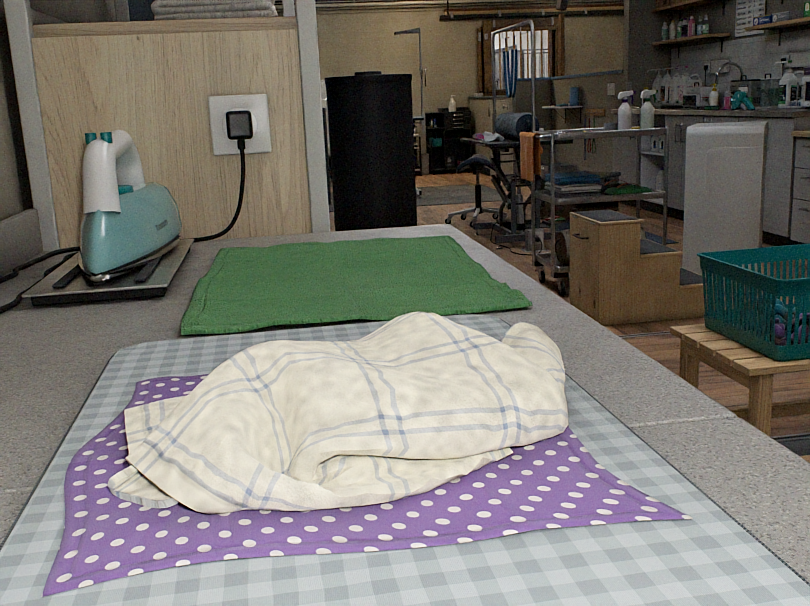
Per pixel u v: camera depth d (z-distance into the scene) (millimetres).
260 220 1248
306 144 1231
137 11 3061
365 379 394
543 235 5900
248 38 1190
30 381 601
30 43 1147
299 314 738
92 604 303
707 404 498
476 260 967
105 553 335
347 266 937
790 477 401
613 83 8339
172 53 1179
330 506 352
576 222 4147
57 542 348
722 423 469
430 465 384
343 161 4778
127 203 930
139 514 365
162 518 361
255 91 1207
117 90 1179
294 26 1219
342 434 365
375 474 375
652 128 4447
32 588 315
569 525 340
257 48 1195
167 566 324
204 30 1202
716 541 326
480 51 12203
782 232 5477
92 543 342
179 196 1223
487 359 424
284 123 1223
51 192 1193
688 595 292
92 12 1782
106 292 844
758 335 2101
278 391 405
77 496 387
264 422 391
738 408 2451
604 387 535
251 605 298
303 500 351
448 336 442
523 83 10156
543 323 689
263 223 1249
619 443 420
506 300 750
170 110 1195
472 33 12203
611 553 321
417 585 305
